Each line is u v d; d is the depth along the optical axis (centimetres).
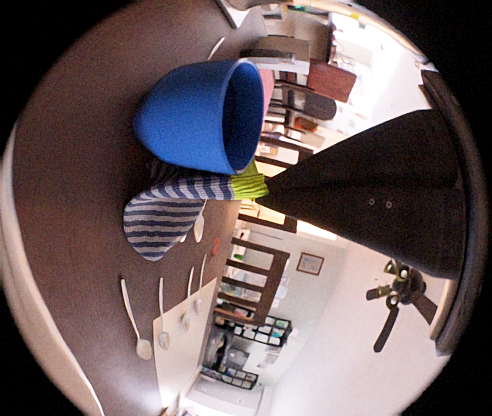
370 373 78.4
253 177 11.2
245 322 75.9
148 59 6.9
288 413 151.5
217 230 35.6
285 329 303.1
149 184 13.2
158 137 8.2
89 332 7.7
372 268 191.4
